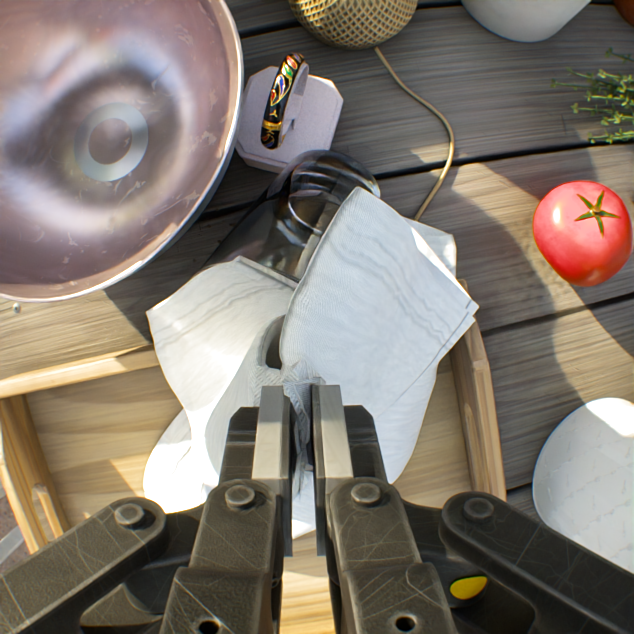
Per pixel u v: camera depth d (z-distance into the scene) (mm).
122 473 318
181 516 86
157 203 306
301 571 326
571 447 298
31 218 296
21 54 267
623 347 326
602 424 291
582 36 305
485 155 314
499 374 325
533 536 74
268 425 107
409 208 315
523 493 333
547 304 322
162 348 260
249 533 77
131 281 316
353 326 145
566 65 308
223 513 81
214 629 56
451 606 82
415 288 203
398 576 63
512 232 318
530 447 330
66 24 269
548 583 64
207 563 70
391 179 314
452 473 322
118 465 318
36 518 283
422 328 226
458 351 291
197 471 226
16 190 294
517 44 306
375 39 269
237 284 201
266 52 304
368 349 161
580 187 272
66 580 63
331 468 94
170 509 296
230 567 70
